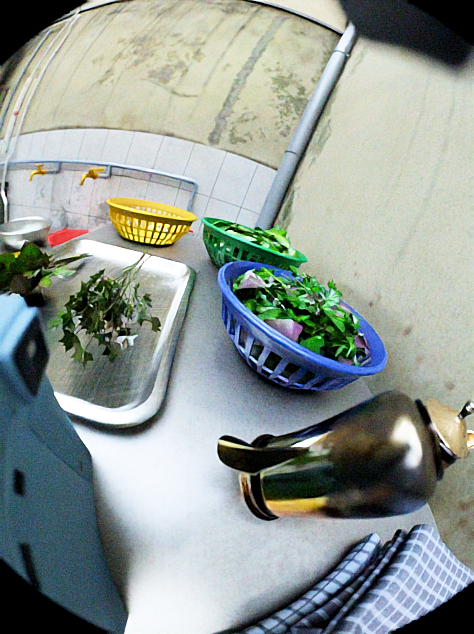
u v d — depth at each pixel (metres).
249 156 0.975
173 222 0.409
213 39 0.457
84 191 0.908
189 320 0.259
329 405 0.216
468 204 0.155
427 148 0.211
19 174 0.641
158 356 0.176
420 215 0.248
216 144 0.914
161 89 0.651
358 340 0.217
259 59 0.590
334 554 0.069
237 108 0.798
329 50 0.508
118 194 0.977
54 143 0.641
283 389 0.215
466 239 0.166
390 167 0.316
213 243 0.410
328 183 0.583
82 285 0.136
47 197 0.839
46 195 0.829
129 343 0.153
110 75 0.479
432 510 0.099
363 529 0.088
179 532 0.070
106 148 0.795
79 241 0.288
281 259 0.399
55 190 0.835
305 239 0.669
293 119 0.854
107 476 0.081
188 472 0.109
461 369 0.154
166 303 0.269
